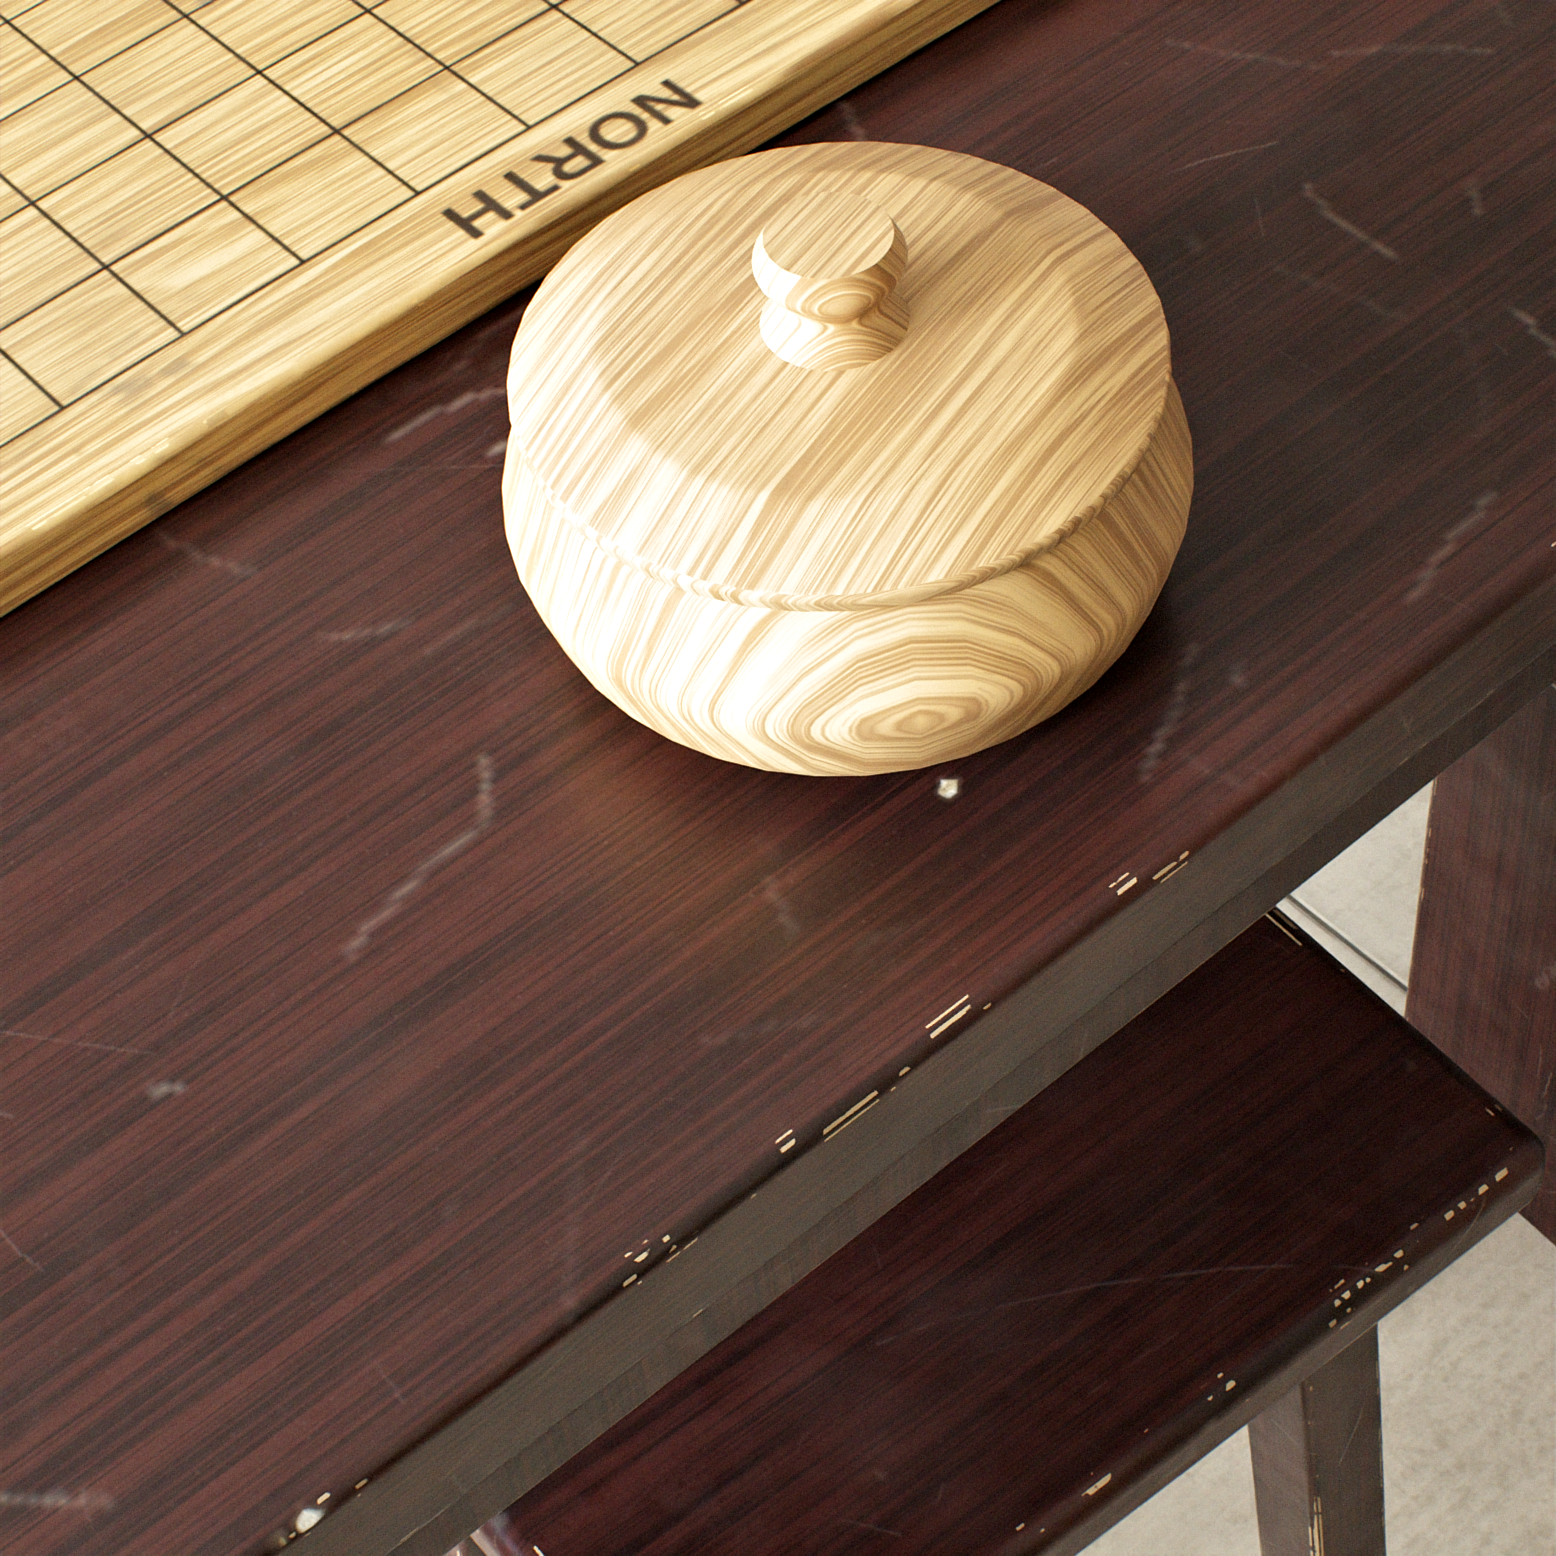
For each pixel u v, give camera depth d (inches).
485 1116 24.33
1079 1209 37.37
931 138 30.81
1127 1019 29.93
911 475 24.26
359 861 25.89
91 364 28.60
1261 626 26.81
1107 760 26.04
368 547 27.99
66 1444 22.82
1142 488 25.06
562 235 29.66
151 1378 23.11
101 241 29.61
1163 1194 37.42
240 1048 24.84
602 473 24.67
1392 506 27.54
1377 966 60.48
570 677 26.93
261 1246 23.74
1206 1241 37.00
